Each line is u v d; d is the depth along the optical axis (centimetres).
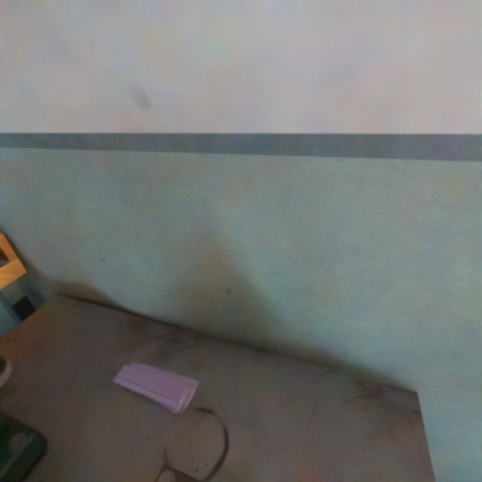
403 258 32.3
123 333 54.9
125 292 57.7
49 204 50.6
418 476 33.3
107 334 54.9
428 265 31.7
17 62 36.4
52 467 36.5
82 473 35.8
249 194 34.9
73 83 35.2
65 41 32.5
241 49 26.6
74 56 33.1
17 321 69.4
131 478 35.0
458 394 40.6
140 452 37.3
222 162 33.8
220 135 32.0
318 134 28.3
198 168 35.5
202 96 30.4
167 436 38.7
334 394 42.1
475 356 36.0
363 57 23.8
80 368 48.8
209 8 25.8
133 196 42.1
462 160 25.2
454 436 45.8
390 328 38.4
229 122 30.9
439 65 22.4
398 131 25.8
